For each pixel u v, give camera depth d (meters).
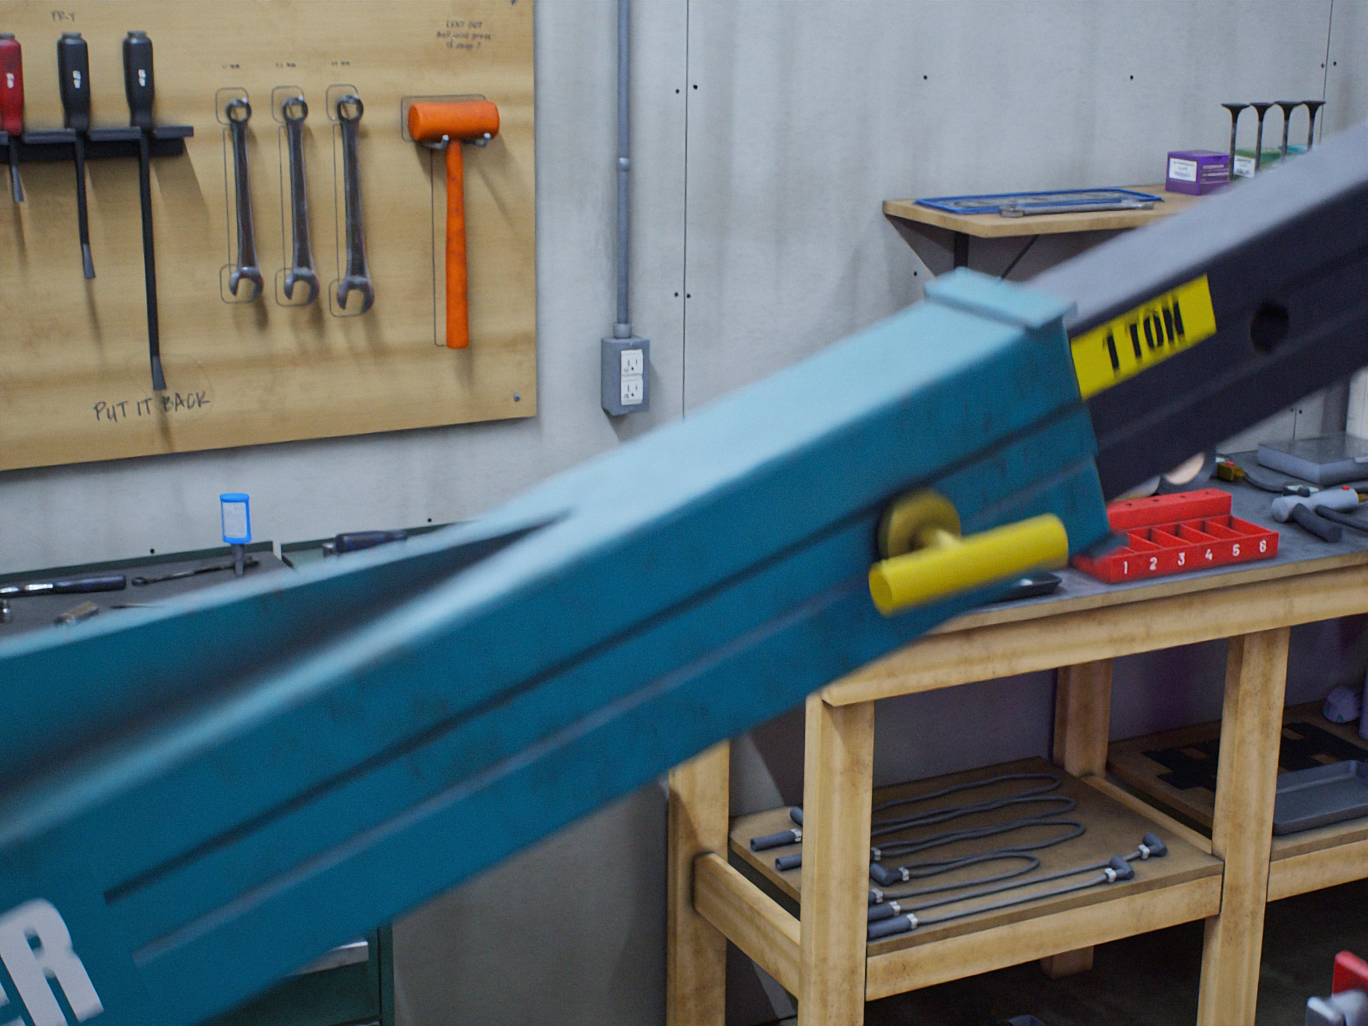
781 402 0.761
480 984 3.422
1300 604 3.288
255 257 2.907
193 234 2.905
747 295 3.334
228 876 0.669
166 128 2.785
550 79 3.102
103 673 0.665
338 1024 2.750
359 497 3.127
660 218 3.235
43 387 2.865
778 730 3.561
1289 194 0.826
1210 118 3.653
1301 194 0.822
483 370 3.144
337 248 2.999
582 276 3.200
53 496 2.927
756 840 3.419
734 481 0.717
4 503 2.899
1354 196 0.817
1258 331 0.832
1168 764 3.779
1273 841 3.483
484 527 0.718
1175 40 3.581
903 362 0.762
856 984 3.128
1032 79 3.473
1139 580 3.132
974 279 0.807
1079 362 0.777
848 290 3.414
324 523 3.113
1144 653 3.882
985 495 0.765
